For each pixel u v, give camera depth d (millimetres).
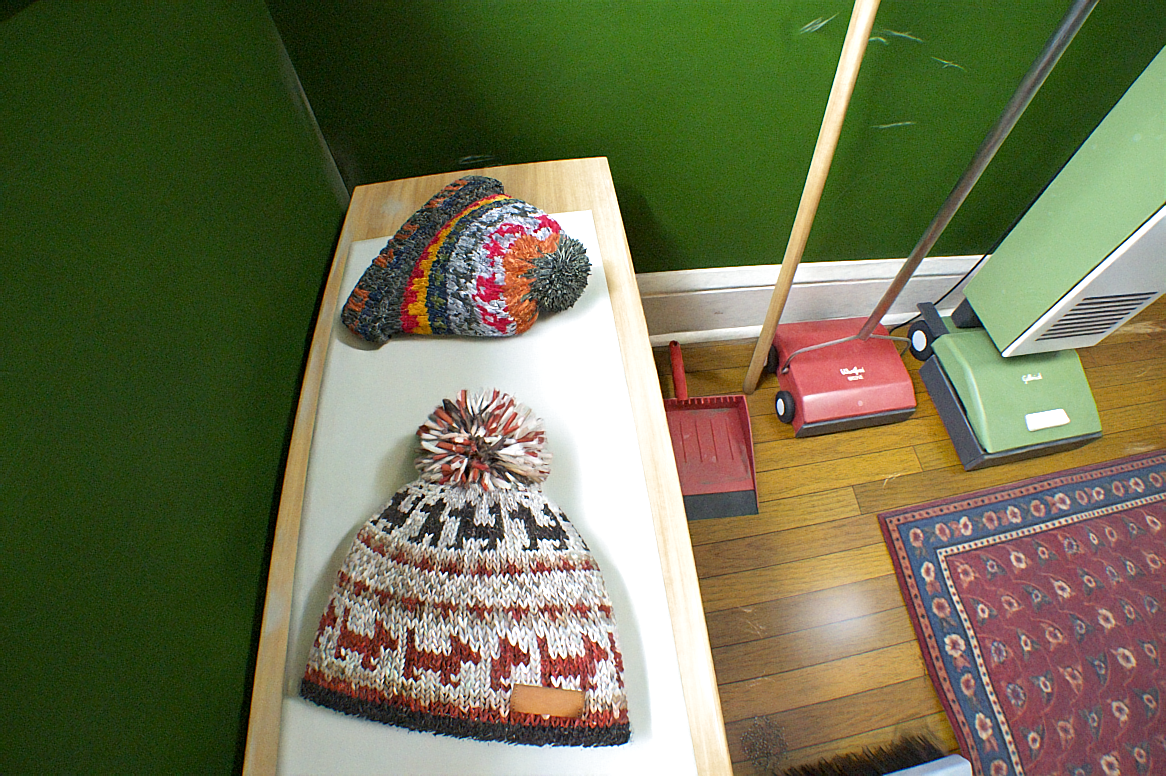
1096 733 598
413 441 412
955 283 974
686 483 870
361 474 395
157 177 305
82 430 236
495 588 275
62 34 227
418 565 280
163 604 276
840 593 756
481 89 571
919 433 911
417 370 450
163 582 279
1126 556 745
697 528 829
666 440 410
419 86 555
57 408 222
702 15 518
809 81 596
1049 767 583
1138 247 546
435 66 537
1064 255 638
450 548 287
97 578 232
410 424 420
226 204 387
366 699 250
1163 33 535
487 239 463
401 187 602
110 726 222
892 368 892
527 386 439
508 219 478
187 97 334
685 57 561
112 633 235
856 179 743
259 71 437
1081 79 595
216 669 312
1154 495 805
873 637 714
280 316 473
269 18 453
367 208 582
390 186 604
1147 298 662
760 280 912
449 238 466
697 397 913
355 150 614
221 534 345
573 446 408
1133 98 506
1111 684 631
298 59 500
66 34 230
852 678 683
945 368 893
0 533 185
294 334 500
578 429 416
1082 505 795
